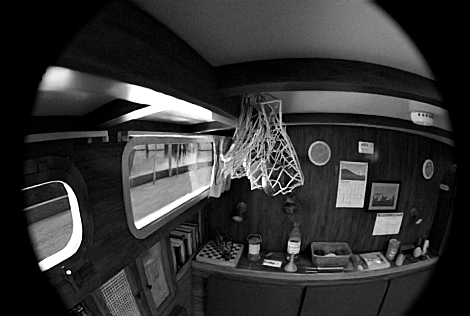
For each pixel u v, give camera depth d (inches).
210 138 42.89
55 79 2.30
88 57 2.51
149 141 22.69
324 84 9.02
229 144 43.56
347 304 34.93
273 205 52.56
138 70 4.21
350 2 3.39
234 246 54.37
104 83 3.66
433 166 38.84
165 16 4.42
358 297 34.64
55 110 8.56
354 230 48.39
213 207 56.39
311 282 40.32
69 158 11.58
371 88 8.48
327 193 48.92
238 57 8.76
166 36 4.99
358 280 37.58
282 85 9.64
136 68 4.11
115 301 20.14
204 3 4.14
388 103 16.38
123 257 18.11
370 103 18.04
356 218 47.86
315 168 48.77
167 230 27.84
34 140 6.64
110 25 2.71
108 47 2.95
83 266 12.19
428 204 40.75
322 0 3.72
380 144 43.52
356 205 47.36
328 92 15.68
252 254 49.71
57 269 8.56
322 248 50.30
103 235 15.53
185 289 42.54
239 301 40.65
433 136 33.74
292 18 5.11
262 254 53.14
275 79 9.21
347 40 6.06
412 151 40.82
